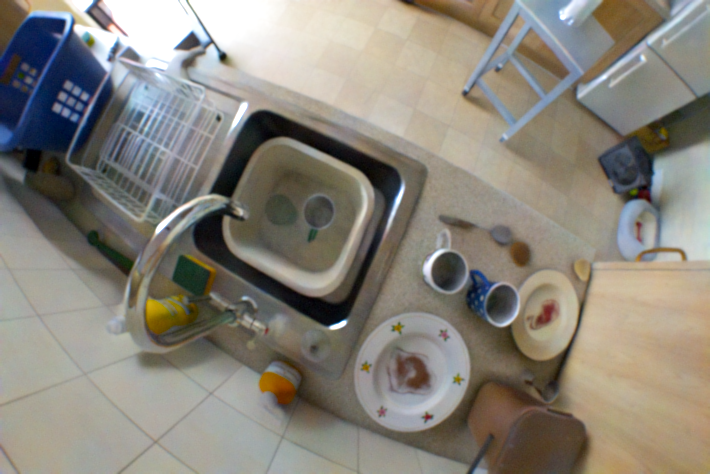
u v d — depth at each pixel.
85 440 0.172
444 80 1.589
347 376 0.520
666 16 0.698
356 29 1.648
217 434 0.309
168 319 0.432
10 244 0.308
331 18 1.664
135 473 0.182
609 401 0.344
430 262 0.460
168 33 1.323
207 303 0.537
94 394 0.231
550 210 1.475
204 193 0.570
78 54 0.453
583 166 1.512
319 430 0.438
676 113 1.319
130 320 0.196
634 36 0.928
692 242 1.034
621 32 0.968
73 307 0.331
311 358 0.517
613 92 1.277
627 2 0.817
